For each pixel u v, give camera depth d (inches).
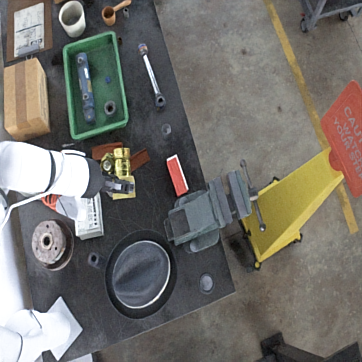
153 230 45.41
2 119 52.54
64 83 51.78
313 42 95.34
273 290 78.35
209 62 93.24
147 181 47.90
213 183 40.96
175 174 47.76
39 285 44.28
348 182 41.56
